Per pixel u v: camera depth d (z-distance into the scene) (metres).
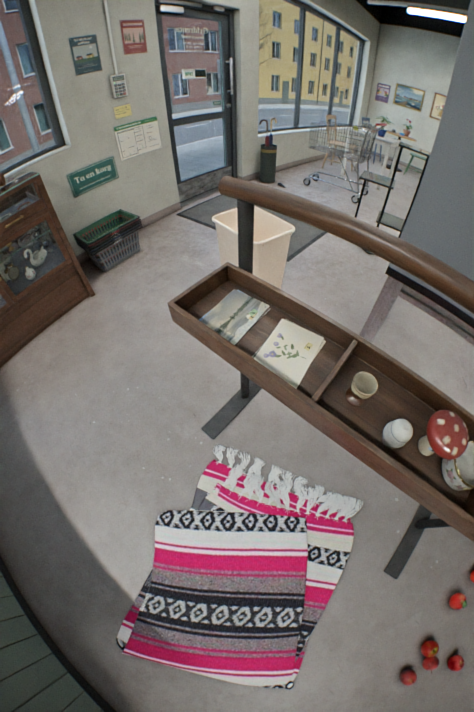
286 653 0.601
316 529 0.906
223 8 1.111
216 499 0.990
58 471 1.037
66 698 0.326
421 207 0.415
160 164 1.966
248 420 1.197
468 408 1.164
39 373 1.357
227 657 0.598
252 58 1.686
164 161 1.974
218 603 0.737
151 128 1.658
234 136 2.402
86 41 0.797
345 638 0.626
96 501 0.973
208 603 0.736
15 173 1.132
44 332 1.546
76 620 0.648
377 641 0.594
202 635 0.655
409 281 0.553
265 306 0.614
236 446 1.128
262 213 1.366
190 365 1.374
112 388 1.300
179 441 1.143
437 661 0.438
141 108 1.472
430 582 0.705
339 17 1.688
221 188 0.492
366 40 2.360
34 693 0.271
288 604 0.726
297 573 0.797
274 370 0.514
